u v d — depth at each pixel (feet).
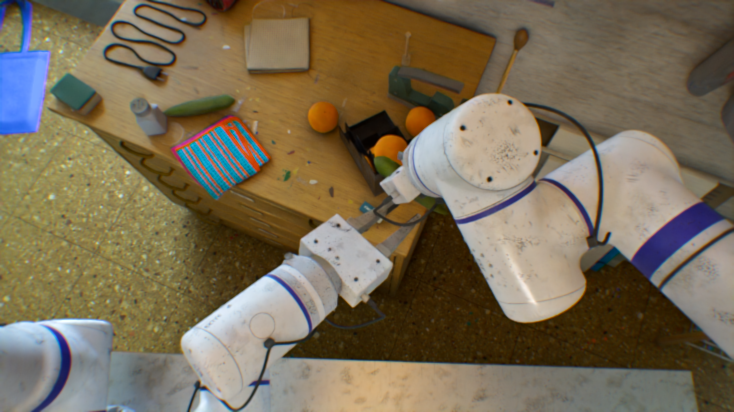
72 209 6.378
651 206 1.687
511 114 1.574
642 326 5.784
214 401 2.189
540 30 3.861
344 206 3.553
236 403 2.181
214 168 3.598
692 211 1.640
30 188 6.487
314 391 3.673
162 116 3.732
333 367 3.730
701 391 5.532
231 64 3.987
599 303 5.882
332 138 3.744
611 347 5.707
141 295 5.982
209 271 6.074
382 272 2.317
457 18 4.112
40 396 2.641
